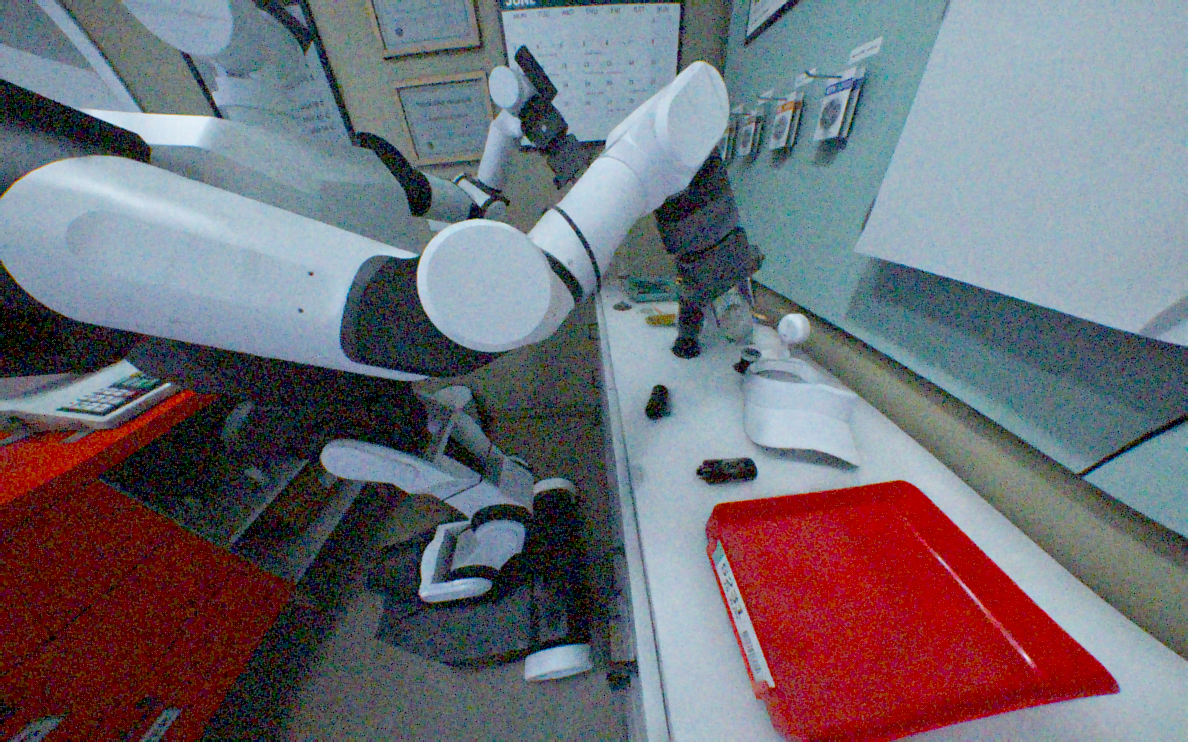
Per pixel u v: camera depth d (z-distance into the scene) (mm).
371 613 888
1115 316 158
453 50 780
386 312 135
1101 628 190
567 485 1116
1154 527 184
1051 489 239
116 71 725
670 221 292
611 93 851
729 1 727
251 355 252
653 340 671
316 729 653
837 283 477
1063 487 231
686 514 313
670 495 335
